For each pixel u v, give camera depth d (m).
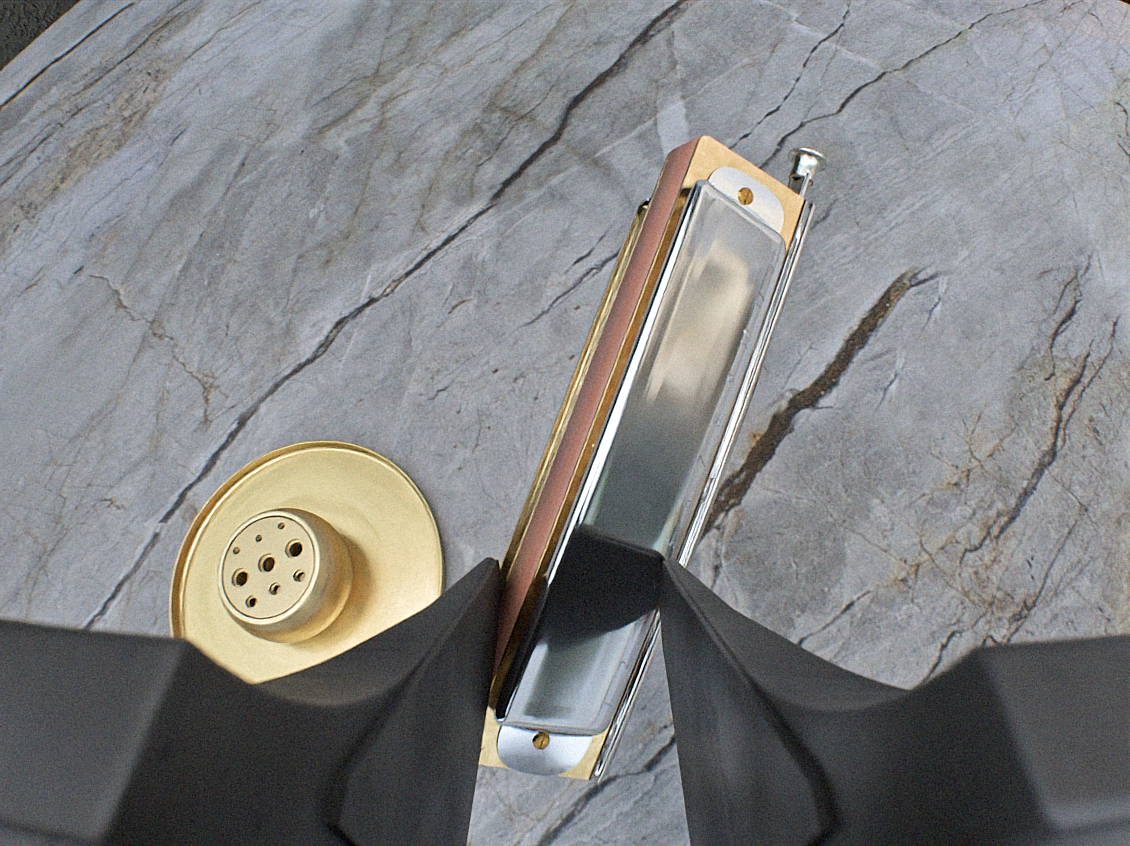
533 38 0.356
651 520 0.141
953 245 0.265
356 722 0.062
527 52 0.351
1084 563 0.206
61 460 0.282
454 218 0.306
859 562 0.219
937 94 0.302
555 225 0.296
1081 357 0.237
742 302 0.145
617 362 0.138
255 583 0.217
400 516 0.247
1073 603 0.202
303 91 0.366
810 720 0.059
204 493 0.264
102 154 0.376
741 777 0.079
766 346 0.152
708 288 0.139
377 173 0.326
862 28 0.328
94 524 0.265
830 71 0.317
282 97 0.367
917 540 0.219
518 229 0.298
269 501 0.257
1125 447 0.220
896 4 0.335
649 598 0.145
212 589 0.245
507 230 0.298
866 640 0.208
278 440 0.269
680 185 0.141
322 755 0.054
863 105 0.304
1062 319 0.244
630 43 0.343
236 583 0.219
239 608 0.214
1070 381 0.234
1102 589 0.202
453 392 0.267
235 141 0.356
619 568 0.139
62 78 0.431
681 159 0.145
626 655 0.144
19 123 0.416
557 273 0.284
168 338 0.301
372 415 0.268
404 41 0.372
